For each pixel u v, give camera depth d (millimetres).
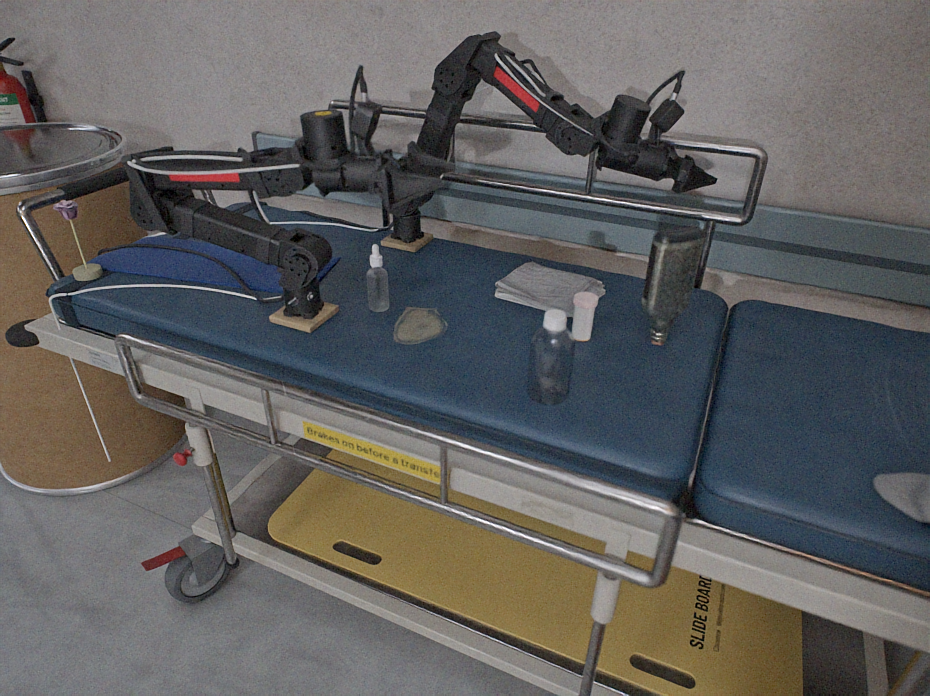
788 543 771
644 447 830
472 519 903
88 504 1773
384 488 954
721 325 1129
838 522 734
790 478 783
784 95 1163
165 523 1718
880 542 718
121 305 1151
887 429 867
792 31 1112
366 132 892
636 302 1176
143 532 1690
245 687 1338
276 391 949
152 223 1030
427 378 958
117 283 1217
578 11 1241
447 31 1368
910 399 927
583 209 1409
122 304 1153
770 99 1176
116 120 1922
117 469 1824
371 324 1095
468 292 1202
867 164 1160
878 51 1075
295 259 1010
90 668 1369
